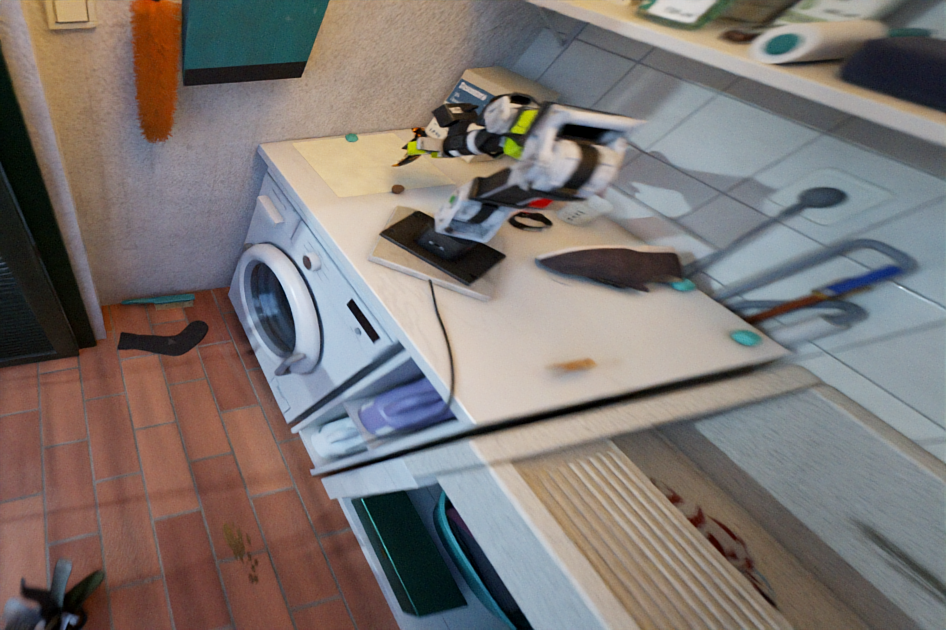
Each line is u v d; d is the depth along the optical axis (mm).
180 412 1403
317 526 1180
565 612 507
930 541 593
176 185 1180
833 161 634
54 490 1233
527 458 617
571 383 630
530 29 968
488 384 626
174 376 1494
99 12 749
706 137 756
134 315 1678
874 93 467
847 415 641
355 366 893
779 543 735
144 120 897
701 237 785
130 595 1067
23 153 749
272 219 1076
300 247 1015
